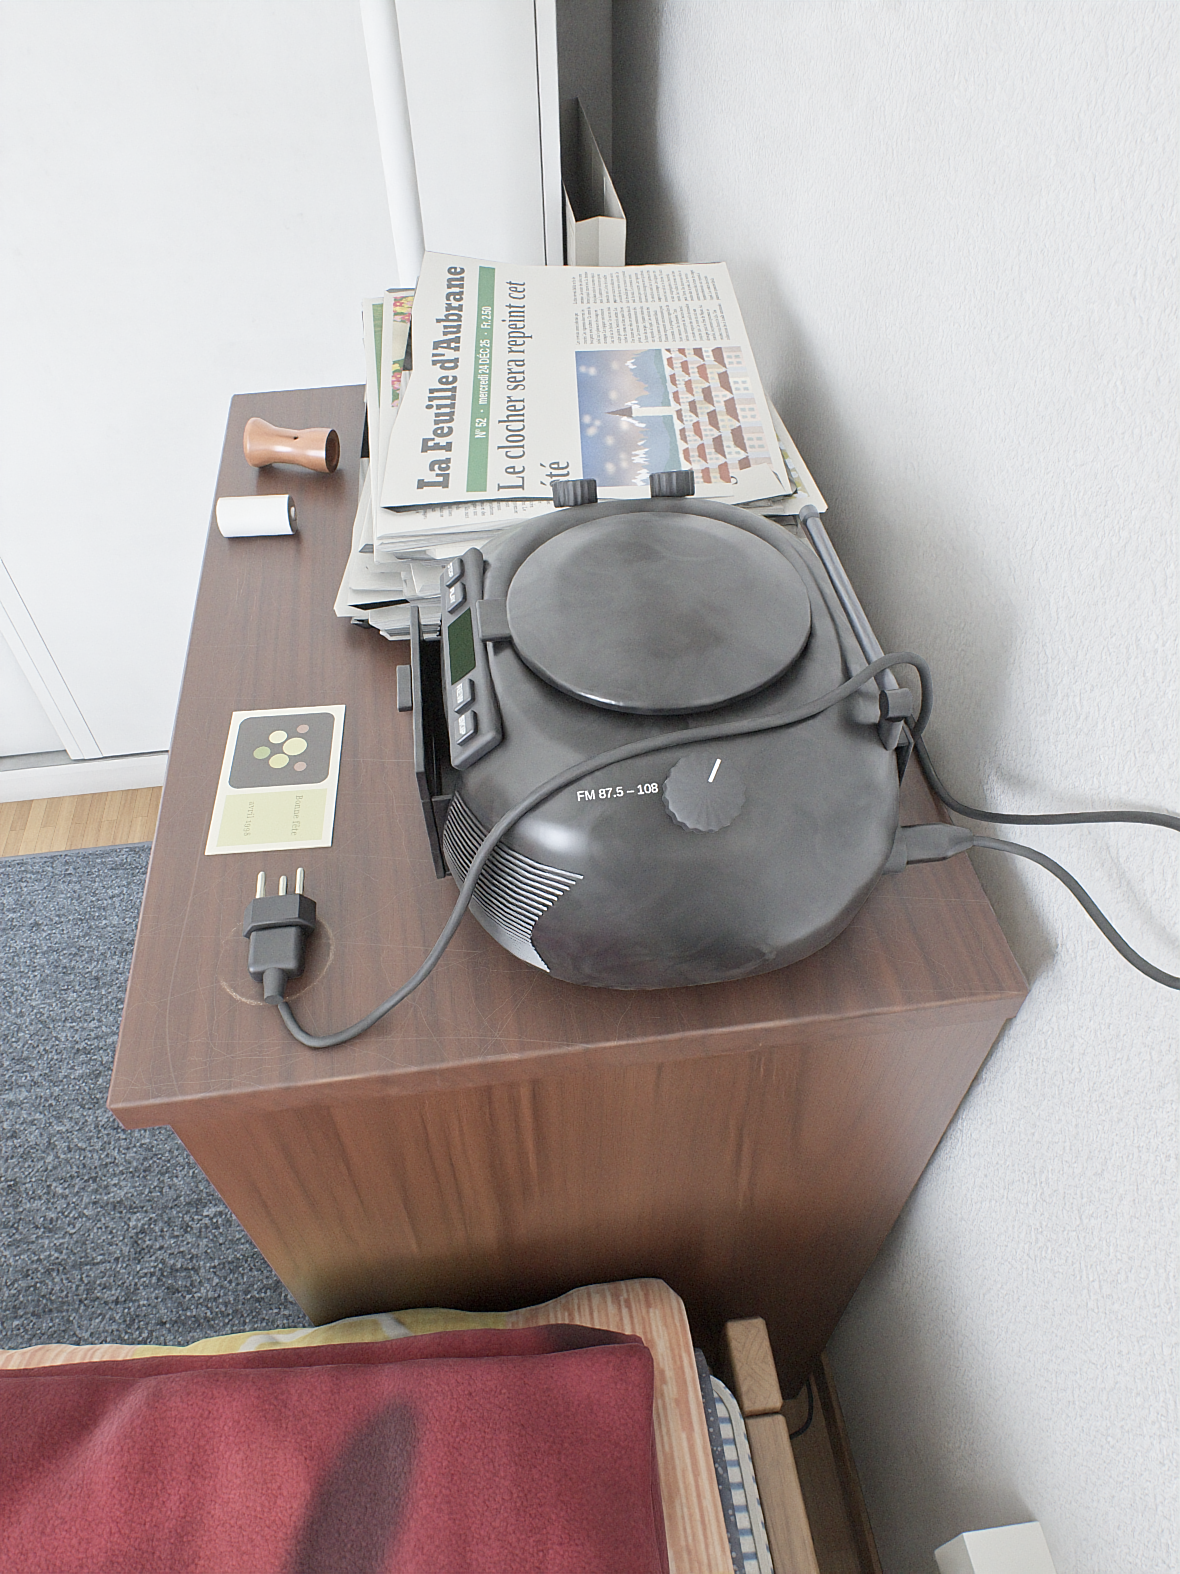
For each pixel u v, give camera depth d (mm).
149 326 1158
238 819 572
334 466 791
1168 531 411
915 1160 652
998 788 577
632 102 1420
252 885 545
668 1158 601
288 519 725
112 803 1680
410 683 490
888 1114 594
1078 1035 520
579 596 460
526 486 639
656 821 415
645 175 1385
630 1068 514
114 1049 1394
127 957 1487
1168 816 421
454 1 978
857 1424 1006
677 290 808
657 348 747
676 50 1137
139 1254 1222
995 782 579
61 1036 1408
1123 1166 492
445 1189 594
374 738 612
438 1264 682
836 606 487
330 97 1022
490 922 466
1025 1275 608
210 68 993
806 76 753
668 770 417
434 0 976
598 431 677
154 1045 486
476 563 504
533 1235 665
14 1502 543
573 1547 506
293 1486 546
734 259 996
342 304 1166
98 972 1471
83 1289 1199
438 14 984
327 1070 477
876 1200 696
